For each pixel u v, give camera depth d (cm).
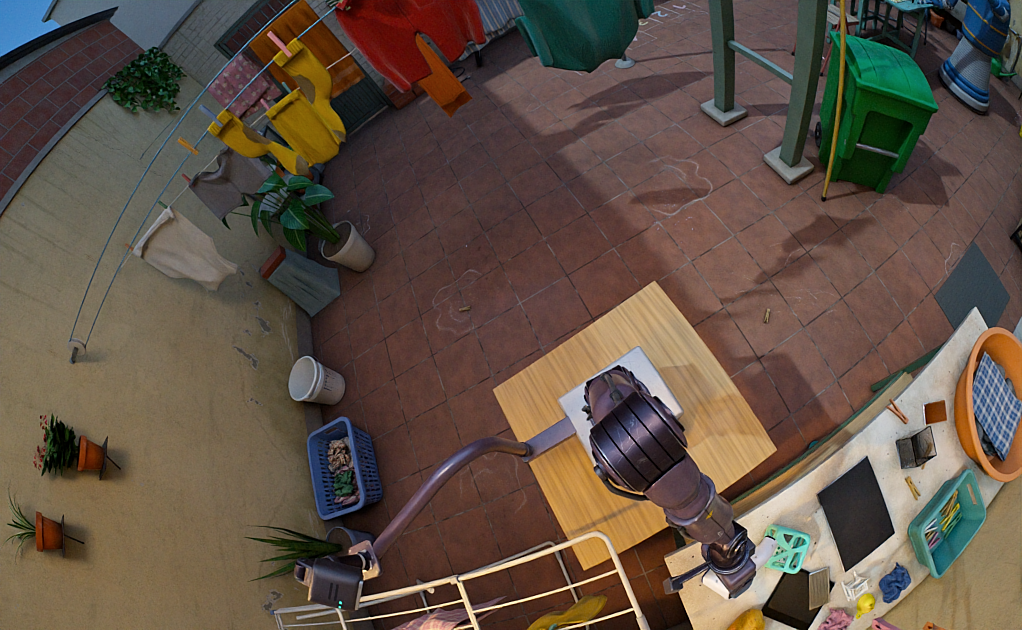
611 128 222.8
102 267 120.7
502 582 157.5
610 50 87.9
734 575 41.5
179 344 157.8
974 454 34.2
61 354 87.3
